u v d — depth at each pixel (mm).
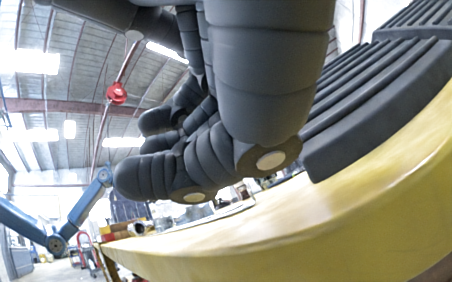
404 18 89
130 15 59
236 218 119
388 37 139
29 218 233
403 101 59
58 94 4599
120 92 2656
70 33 3042
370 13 3996
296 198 83
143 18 66
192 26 75
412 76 55
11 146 3558
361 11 4363
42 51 2593
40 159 6400
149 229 407
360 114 82
